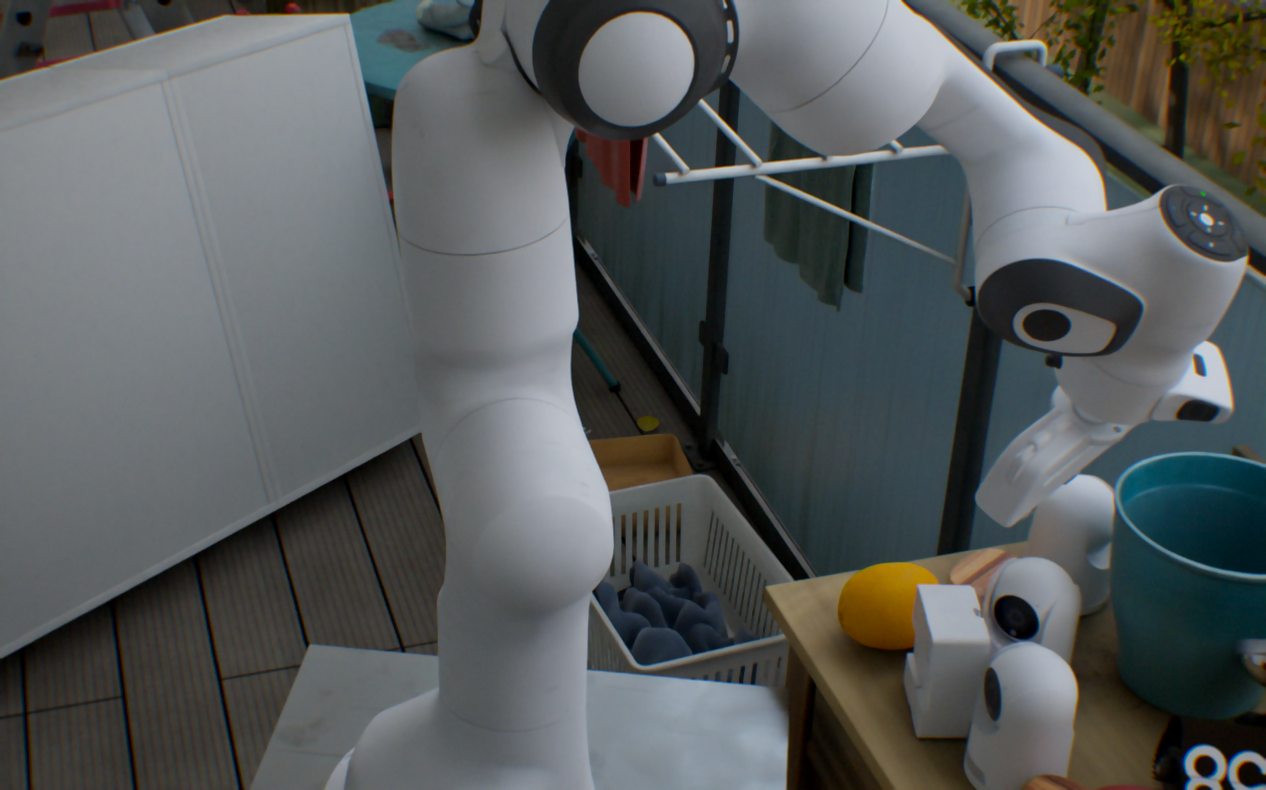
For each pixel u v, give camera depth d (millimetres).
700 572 3007
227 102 2848
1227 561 1518
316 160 2997
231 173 2871
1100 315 1213
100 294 2718
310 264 3016
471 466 1158
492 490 1133
